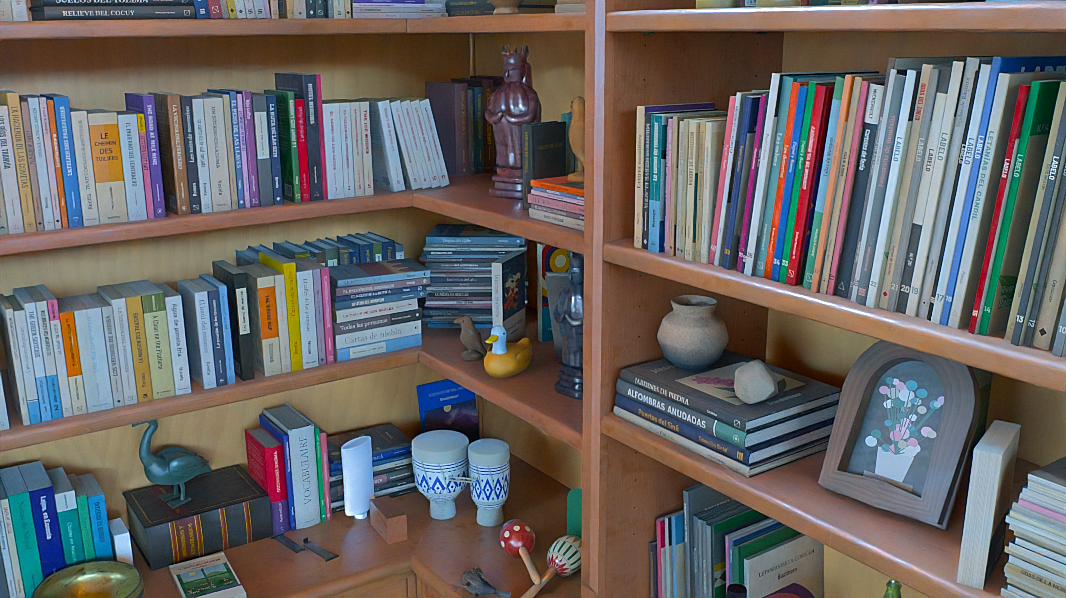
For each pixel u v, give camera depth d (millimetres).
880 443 1261
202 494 2111
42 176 1592
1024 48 1289
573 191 1578
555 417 1687
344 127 1878
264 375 1899
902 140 1056
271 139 1799
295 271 1884
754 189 1248
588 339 1533
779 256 1234
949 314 1049
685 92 1519
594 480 1586
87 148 1621
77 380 1693
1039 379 949
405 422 2519
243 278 1827
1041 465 1362
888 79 1069
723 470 1361
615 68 1431
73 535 1881
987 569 1061
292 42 2138
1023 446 1380
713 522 1648
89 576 1883
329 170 1878
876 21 1036
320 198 1879
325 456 2164
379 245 2212
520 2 1735
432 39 2330
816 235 1184
